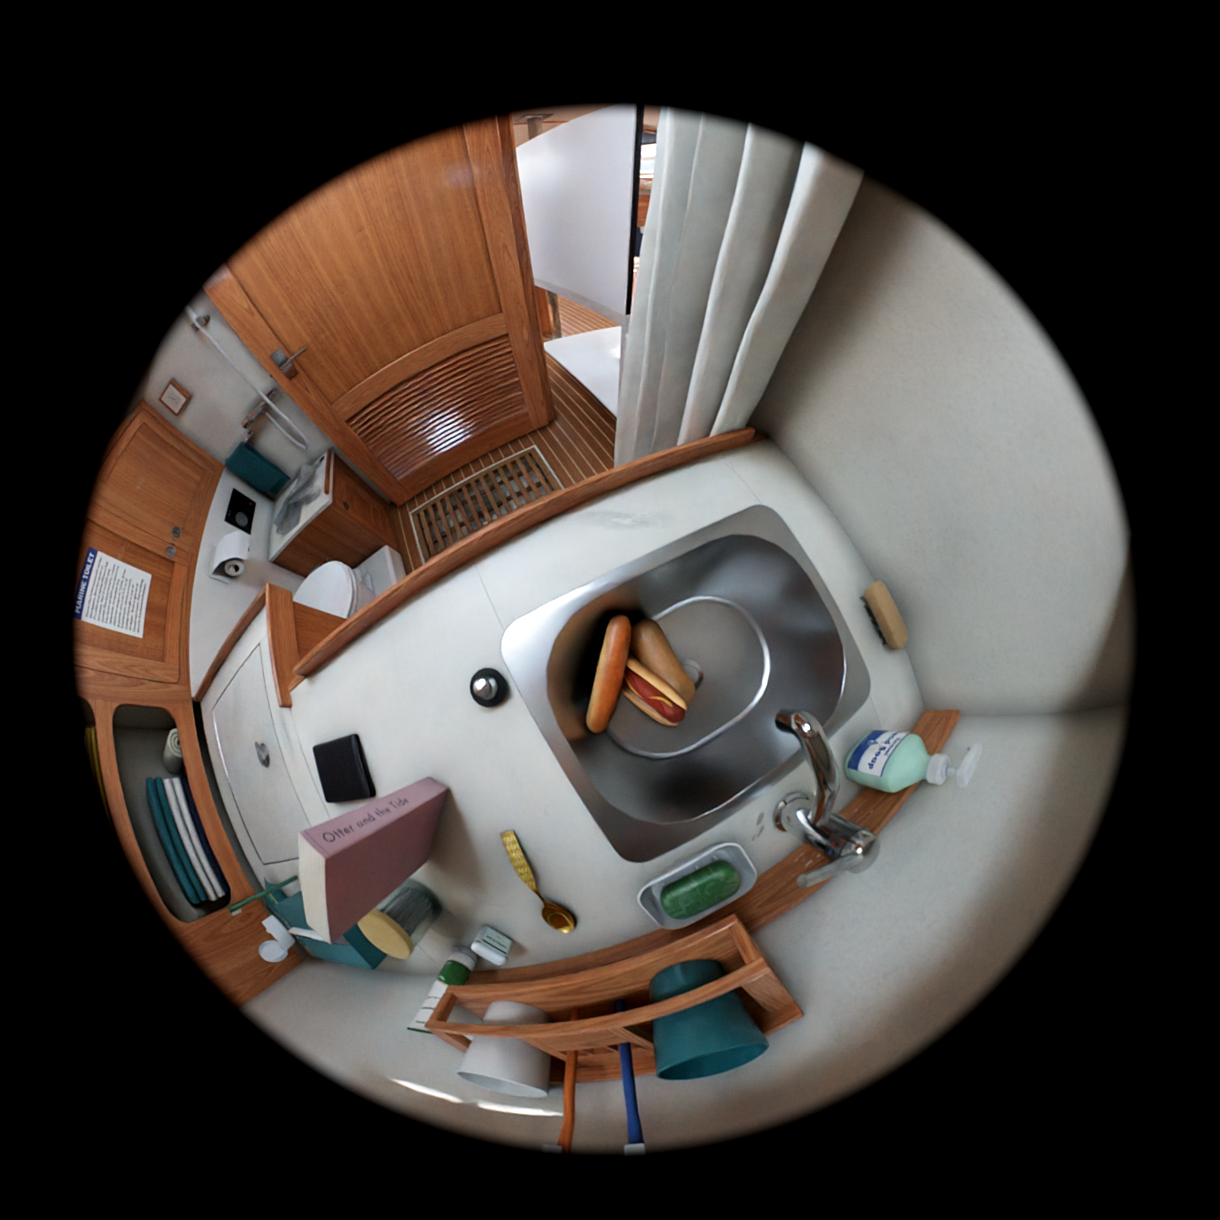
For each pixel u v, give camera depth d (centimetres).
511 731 28.3
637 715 41.4
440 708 28.6
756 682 42.3
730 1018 6.2
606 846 26.1
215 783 28.1
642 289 24.5
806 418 28.1
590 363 119.8
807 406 26.6
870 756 23.5
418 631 30.1
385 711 28.3
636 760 38.8
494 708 28.7
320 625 42.1
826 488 32.3
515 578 31.3
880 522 26.6
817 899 17.1
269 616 28.2
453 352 71.2
